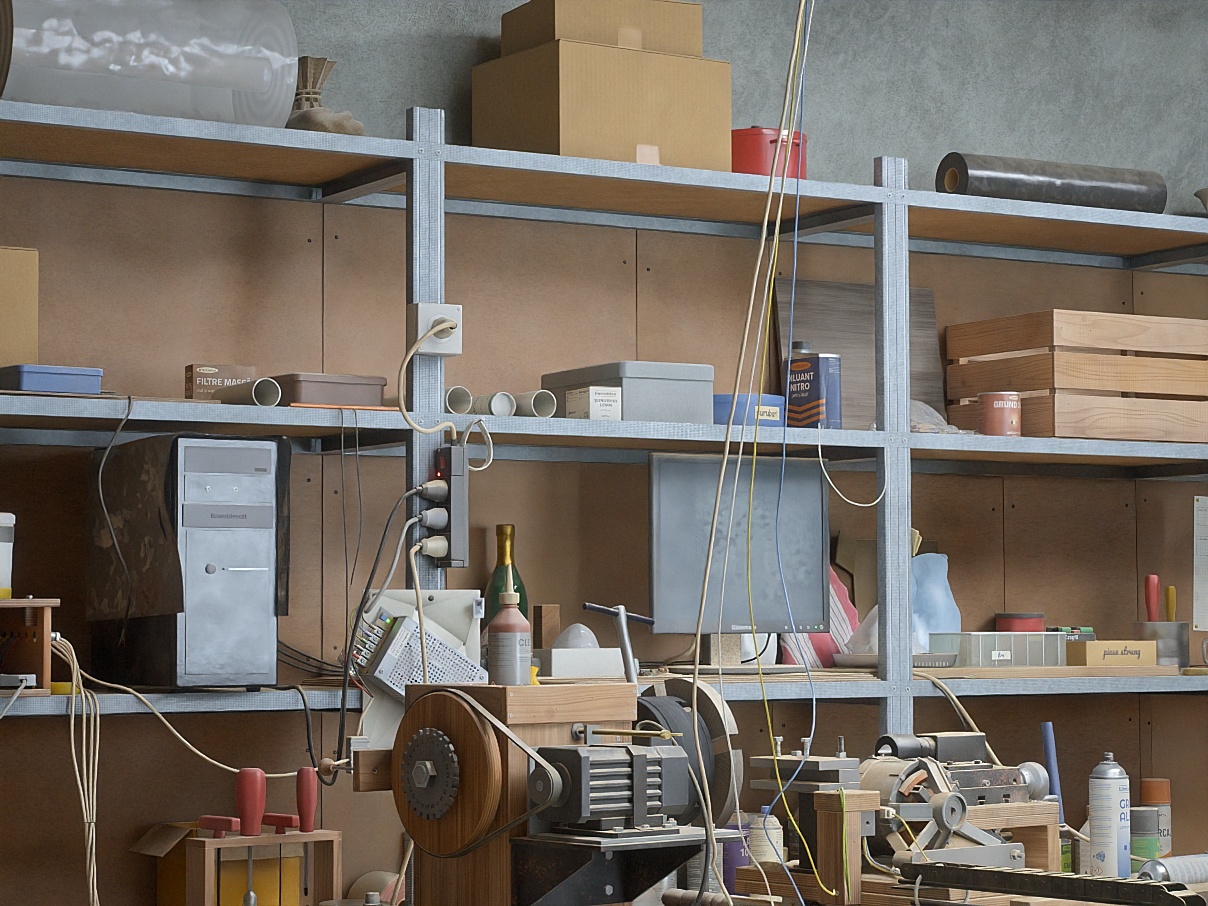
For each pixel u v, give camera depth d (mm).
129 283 4795
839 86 5652
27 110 4277
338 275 5005
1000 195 5381
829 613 5149
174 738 4793
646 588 5310
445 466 4580
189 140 4505
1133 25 6078
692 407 4937
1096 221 5397
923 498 5669
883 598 5092
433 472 4610
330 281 4996
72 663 4324
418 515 4554
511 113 4981
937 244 5727
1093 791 4961
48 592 4689
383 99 5106
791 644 5370
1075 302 5910
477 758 3784
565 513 5225
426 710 3875
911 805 3849
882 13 5720
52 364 4715
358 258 5028
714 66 5044
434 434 4615
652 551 4949
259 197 4926
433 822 3853
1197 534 6053
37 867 4653
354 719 4973
